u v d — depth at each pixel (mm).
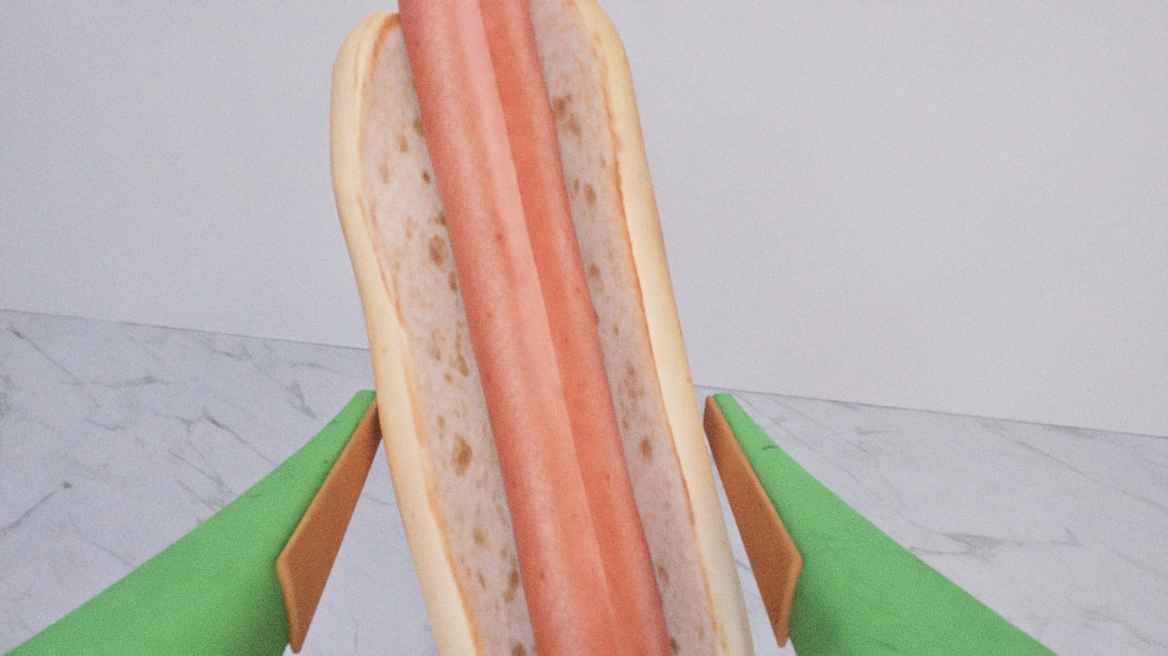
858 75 394
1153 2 351
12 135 502
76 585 436
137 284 585
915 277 476
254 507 80
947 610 67
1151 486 506
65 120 487
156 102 468
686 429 103
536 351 95
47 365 579
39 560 448
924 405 553
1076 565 457
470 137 94
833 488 500
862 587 70
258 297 576
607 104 99
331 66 434
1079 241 442
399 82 102
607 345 111
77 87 468
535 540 96
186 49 439
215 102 461
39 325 616
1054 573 453
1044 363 509
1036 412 541
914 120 406
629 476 104
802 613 75
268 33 425
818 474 509
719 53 396
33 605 426
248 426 534
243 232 532
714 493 105
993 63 380
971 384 532
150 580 67
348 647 410
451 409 106
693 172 447
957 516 484
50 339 603
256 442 522
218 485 493
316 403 553
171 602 64
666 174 451
